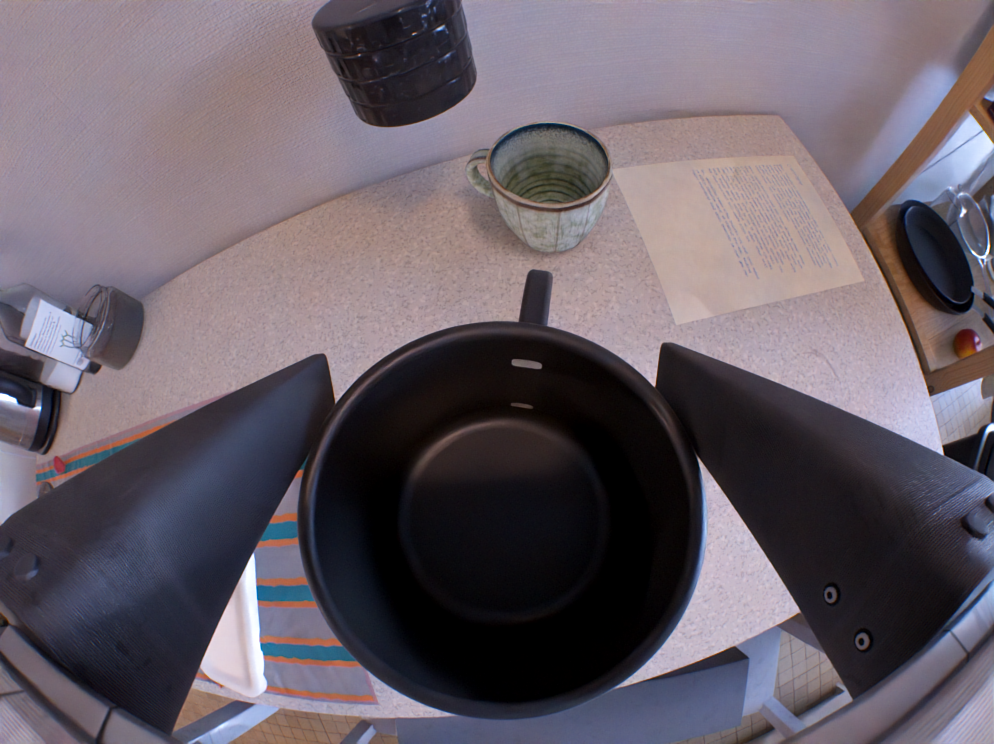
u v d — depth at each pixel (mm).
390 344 323
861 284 294
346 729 816
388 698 237
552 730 600
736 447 66
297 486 294
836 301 293
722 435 71
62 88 116
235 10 159
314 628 258
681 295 309
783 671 746
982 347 455
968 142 372
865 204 544
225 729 302
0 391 224
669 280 314
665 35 268
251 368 332
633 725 584
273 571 274
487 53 271
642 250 324
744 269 310
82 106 144
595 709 608
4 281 212
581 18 248
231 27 170
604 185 248
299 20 191
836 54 264
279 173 326
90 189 217
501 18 239
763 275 307
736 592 238
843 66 279
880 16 190
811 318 291
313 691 239
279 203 363
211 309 360
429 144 357
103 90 147
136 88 167
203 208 322
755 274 308
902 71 259
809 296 297
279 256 366
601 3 234
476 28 245
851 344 280
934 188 567
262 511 61
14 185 143
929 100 296
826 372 276
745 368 287
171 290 380
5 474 417
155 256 346
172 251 353
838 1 192
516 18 242
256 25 179
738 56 289
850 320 286
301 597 267
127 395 346
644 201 339
